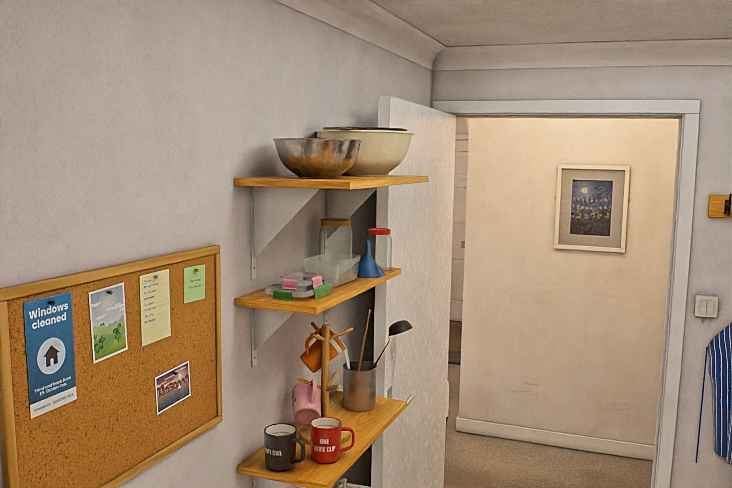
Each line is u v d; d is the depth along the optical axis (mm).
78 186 1162
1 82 1002
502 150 4322
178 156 1417
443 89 3102
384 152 1869
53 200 1112
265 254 1784
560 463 4136
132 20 1259
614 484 3864
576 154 4162
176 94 1397
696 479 2882
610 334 4201
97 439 1223
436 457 3110
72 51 1128
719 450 2792
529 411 4436
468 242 4464
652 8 2132
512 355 4438
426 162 2630
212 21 1498
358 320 2436
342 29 2144
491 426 4525
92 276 1184
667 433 2893
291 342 1954
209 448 1588
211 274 1537
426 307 2760
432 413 2977
